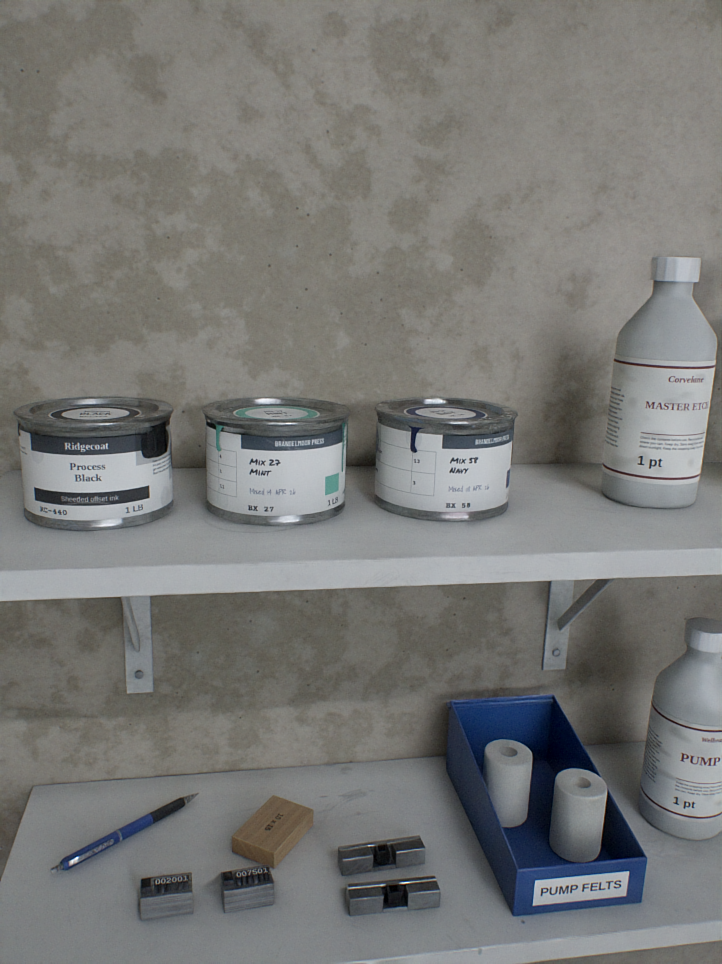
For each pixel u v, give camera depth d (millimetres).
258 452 549
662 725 707
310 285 691
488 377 737
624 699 849
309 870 667
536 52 673
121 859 673
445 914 625
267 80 646
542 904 626
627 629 828
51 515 542
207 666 764
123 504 546
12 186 636
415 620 787
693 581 827
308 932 605
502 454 588
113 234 656
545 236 713
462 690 815
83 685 749
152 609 741
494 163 691
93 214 650
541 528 573
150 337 681
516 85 677
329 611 770
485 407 637
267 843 672
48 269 655
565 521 591
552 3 666
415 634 791
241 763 796
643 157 710
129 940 593
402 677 800
